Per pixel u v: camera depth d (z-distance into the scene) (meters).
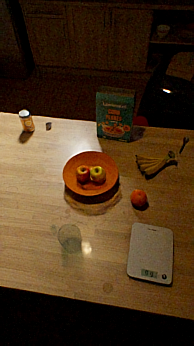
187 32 2.871
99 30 2.799
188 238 1.014
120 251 0.986
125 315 1.640
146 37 2.772
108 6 2.550
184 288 0.901
